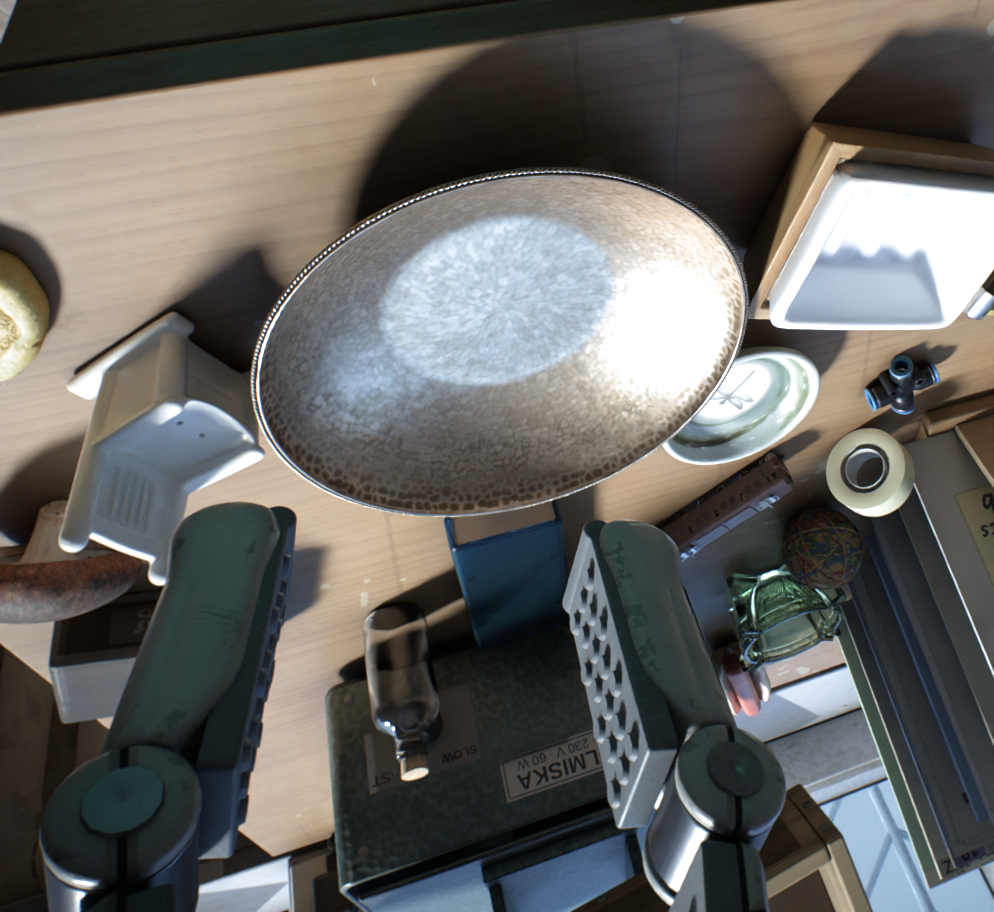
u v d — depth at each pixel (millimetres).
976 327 551
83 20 393
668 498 574
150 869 69
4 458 369
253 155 310
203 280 340
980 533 582
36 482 384
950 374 582
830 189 361
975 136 427
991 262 422
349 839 519
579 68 329
